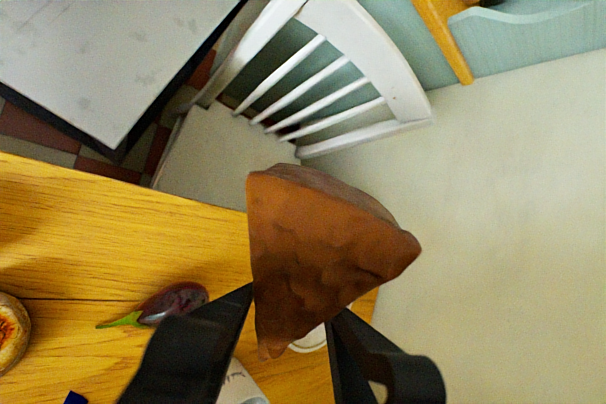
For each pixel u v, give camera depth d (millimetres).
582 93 446
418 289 600
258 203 101
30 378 235
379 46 361
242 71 848
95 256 263
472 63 550
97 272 266
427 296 580
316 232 101
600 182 401
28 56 218
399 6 463
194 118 581
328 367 534
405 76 403
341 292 107
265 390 430
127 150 758
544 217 450
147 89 284
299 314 116
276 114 1152
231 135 643
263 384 426
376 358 85
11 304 207
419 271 610
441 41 499
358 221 102
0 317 198
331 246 102
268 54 720
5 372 206
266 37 357
